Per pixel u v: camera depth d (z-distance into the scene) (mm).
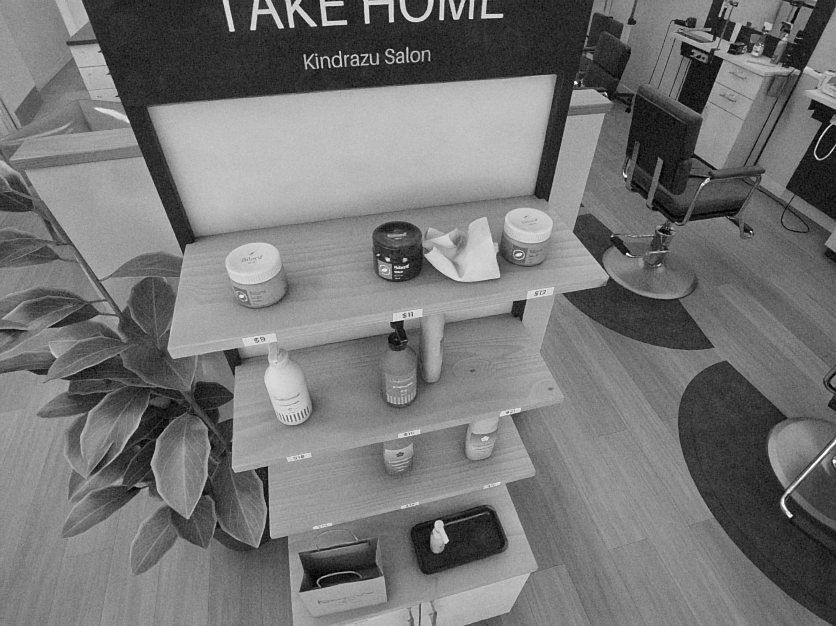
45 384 2257
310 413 834
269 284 595
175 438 1091
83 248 1144
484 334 987
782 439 2069
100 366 1050
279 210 736
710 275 2943
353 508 1009
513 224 661
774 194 3700
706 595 1635
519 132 747
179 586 1635
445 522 1271
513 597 1407
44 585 1620
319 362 926
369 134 689
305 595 988
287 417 802
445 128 712
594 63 3578
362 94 648
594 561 1719
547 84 704
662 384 2316
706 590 1647
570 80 690
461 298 634
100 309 2642
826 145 3229
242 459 774
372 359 934
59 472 1931
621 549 1750
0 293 2728
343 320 603
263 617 1573
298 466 1077
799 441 2052
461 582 1172
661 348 2490
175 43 529
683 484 1939
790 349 2495
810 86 3287
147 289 1047
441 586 1165
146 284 1054
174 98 568
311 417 835
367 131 686
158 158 620
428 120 697
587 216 3396
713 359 2438
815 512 1836
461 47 612
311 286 648
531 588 1652
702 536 1785
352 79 605
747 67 3368
